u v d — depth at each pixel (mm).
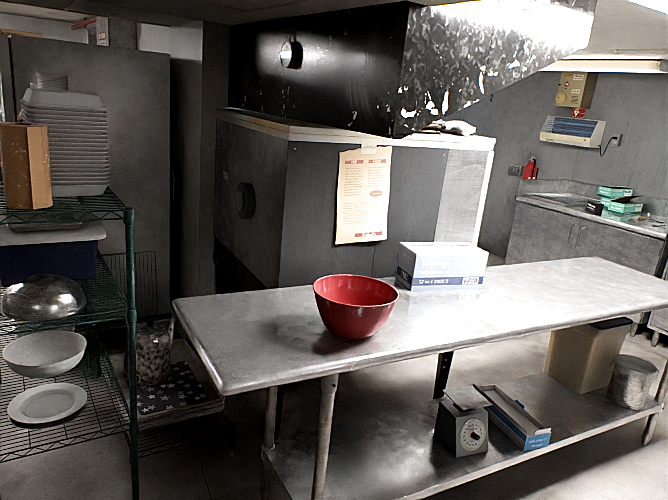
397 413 2388
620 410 2601
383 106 1744
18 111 2545
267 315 1787
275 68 2385
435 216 2432
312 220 2123
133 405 1835
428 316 1915
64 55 2575
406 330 1780
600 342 2621
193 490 2175
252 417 2693
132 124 2841
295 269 2158
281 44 2317
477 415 2156
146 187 2985
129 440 2207
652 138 4592
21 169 1474
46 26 5819
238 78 2754
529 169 5507
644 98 4621
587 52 3750
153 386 2500
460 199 2474
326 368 1502
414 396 3035
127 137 2848
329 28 1981
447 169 2378
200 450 2414
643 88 4621
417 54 1667
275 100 2411
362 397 2972
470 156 2420
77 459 2282
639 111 4666
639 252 4027
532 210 4813
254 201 2315
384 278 2274
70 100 1629
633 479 2515
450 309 2002
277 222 2110
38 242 1752
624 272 2736
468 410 2298
